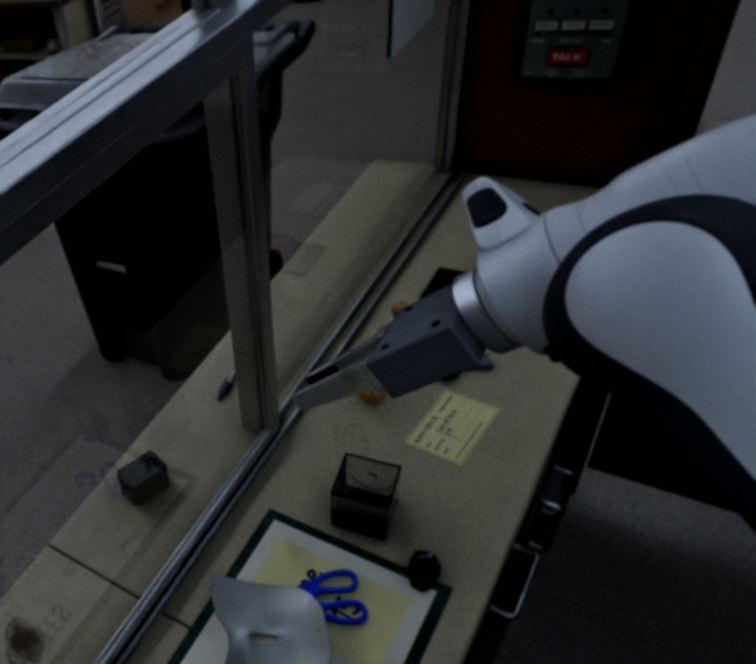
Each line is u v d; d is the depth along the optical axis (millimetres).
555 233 447
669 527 1867
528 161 1555
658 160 415
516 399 1141
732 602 1699
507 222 482
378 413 1185
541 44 1368
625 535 1879
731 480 294
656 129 1375
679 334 310
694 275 308
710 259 307
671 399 313
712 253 307
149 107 674
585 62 1331
